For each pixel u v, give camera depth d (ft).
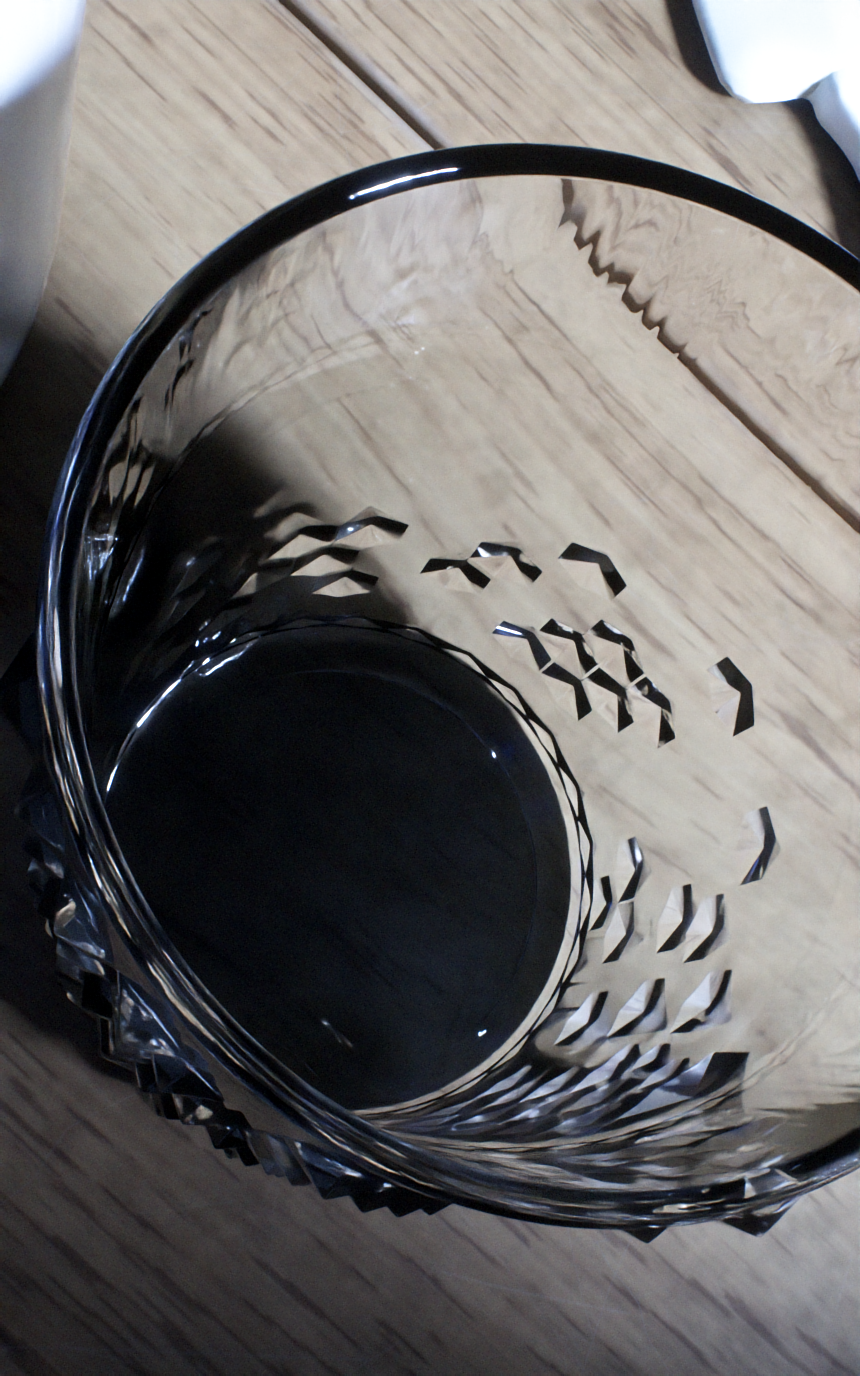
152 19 0.805
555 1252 0.716
